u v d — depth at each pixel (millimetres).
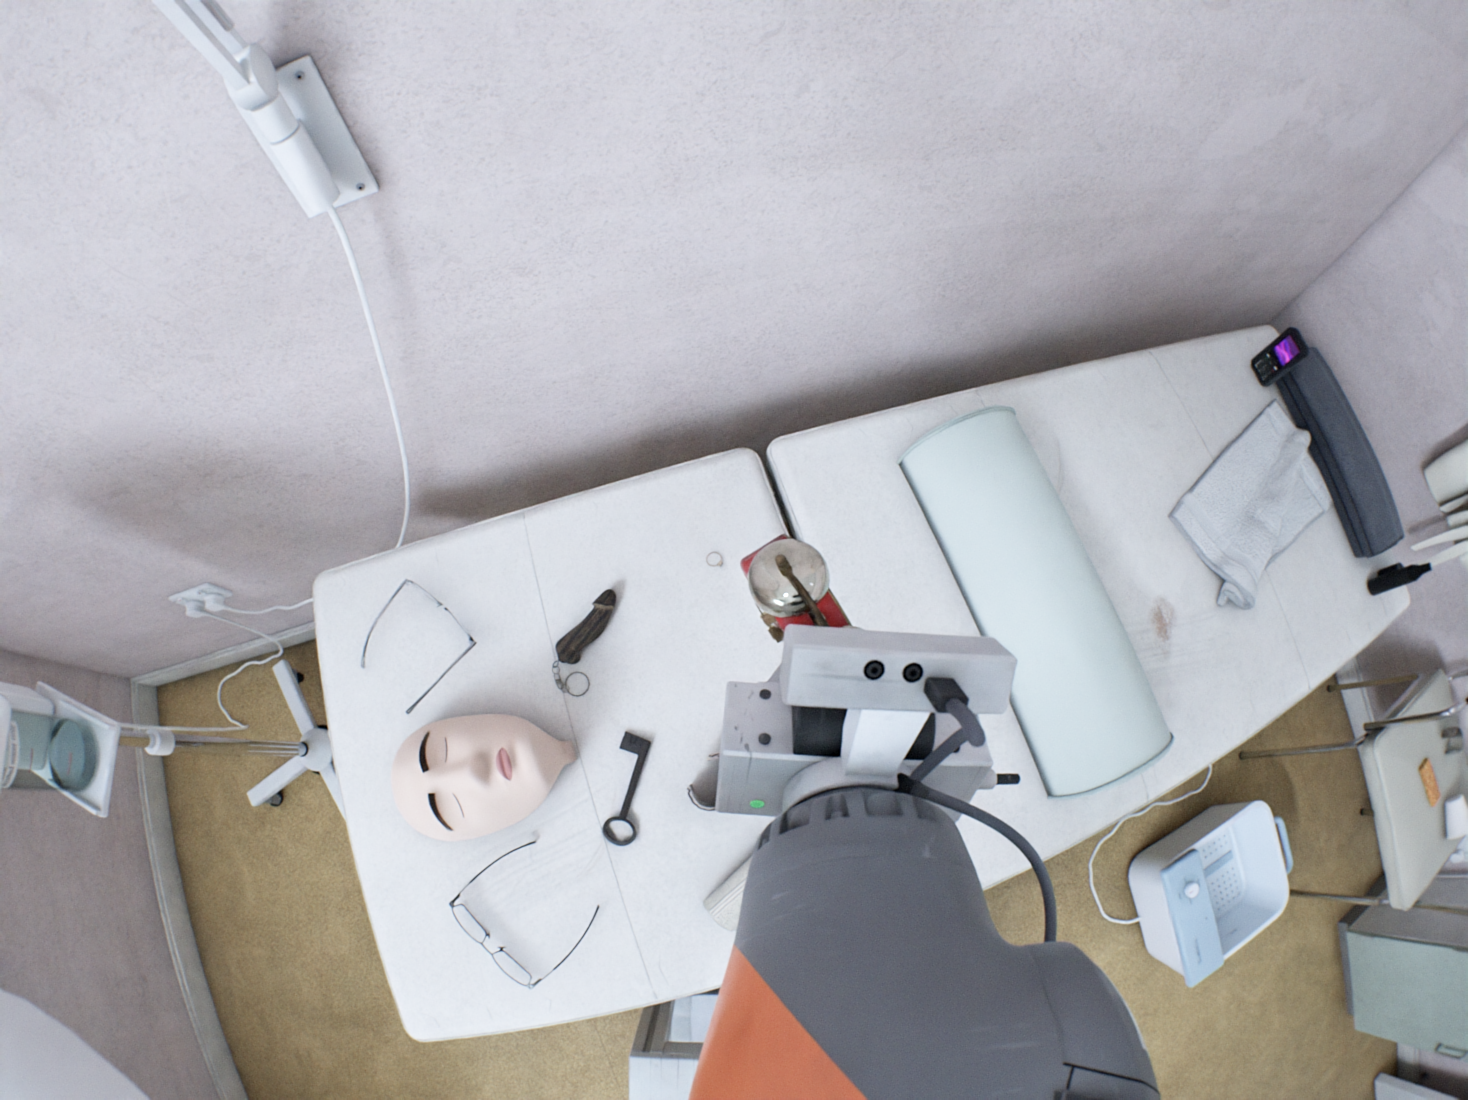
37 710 474
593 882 633
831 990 156
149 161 304
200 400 557
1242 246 894
